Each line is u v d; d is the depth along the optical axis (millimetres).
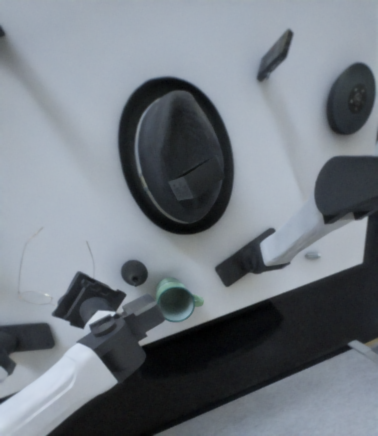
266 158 562
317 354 2067
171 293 632
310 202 346
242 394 1922
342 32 500
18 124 409
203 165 355
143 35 410
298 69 504
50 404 267
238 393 1940
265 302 762
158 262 589
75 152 449
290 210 640
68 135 435
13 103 397
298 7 459
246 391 1940
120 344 321
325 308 1843
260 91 499
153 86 437
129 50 413
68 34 383
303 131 562
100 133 448
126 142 464
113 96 432
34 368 608
